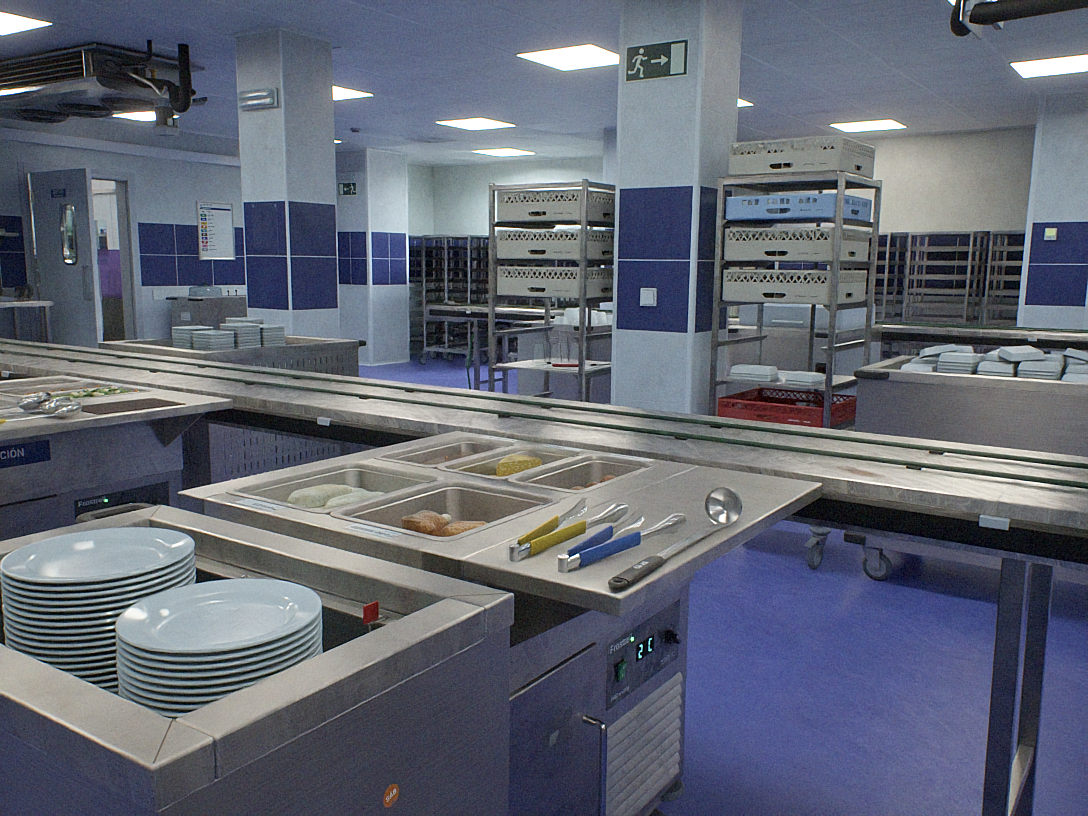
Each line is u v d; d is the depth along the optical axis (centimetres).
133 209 972.1
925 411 372.5
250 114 575.9
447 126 951.2
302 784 93.0
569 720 162.4
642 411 266.8
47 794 89.7
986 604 373.2
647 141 429.2
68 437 268.2
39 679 94.5
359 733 99.0
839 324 577.3
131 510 161.3
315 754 94.1
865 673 308.4
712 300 442.9
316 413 270.4
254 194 583.0
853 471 192.2
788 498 169.7
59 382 322.6
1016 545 168.0
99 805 84.6
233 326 430.9
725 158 439.0
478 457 200.6
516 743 149.4
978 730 272.5
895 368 411.1
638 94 428.9
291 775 91.7
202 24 554.3
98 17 544.6
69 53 621.6
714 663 313.9
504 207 462.1
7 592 118.7
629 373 449.2
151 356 397.8
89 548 132.5
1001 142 930.8
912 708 284.9
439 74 687.4
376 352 1188.9
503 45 592.9
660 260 432.7
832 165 391.8
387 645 103.0
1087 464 195.4
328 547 137.7
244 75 574.5
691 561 135.1
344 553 135.0
